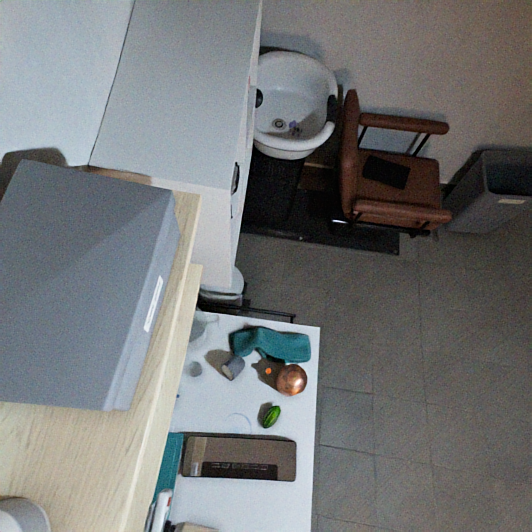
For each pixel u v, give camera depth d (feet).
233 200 3.559
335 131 7.962
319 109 6.336
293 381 3.975
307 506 3.988
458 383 7.601
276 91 6.469
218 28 3.016
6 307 1.494
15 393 1.391
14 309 1.493
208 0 3.102
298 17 6.079
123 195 1.714
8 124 1.777
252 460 3.931
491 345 7.949
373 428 7.147
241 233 8.389
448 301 8.225
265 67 6.114
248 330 4.506
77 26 2.262
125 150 2.548
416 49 6.345
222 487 3.977
